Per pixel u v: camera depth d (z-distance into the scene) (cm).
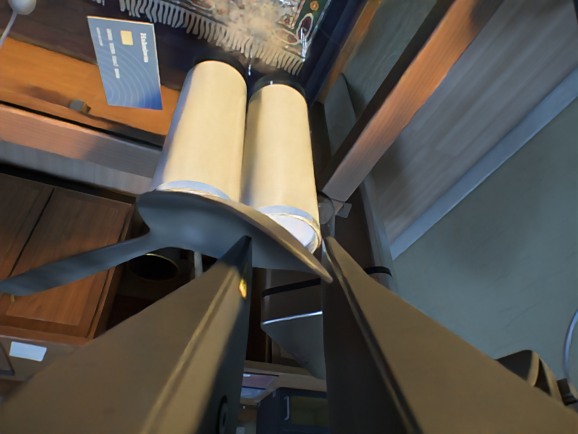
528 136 141.4
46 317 127.3
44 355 130.4
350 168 44.2
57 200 155.7
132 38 32.3
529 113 143.3
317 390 164.2
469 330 147.6
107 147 41.5
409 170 167.1
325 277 7.4
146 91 36.3
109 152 42.1
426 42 32.8
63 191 159.4
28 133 39.9
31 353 128.5
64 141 40.8
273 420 156.6
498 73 131.2
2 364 134.5
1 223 140.6
